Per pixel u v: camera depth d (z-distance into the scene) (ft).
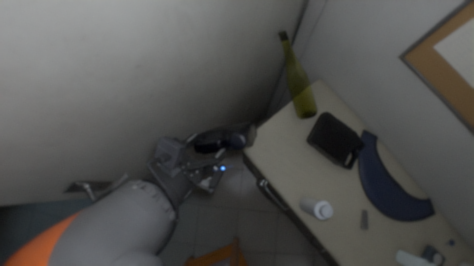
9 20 0.472
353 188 2.027
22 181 0.943
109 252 0.545
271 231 4.419
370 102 1.947
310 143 2.010
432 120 1.446
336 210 1.967
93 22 0.671
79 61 0.744
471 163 1.335
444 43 1.029
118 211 0.686
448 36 0.988
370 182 2.028
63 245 0.507
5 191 0.893
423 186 1.963
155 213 0.769
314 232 1.914
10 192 0.925
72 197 1.463
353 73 1.900
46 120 0.815
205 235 4.395
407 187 2.017
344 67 1.952
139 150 1.749
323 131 1.960
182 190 0.967
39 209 4.476
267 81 2.954
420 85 1.367
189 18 1.010
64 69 0.717
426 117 1.480
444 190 1.729
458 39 0.953
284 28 1.924
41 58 0.619
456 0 0.875
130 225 0.671
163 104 1.482
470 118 1.141
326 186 2.038
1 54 0.513
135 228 0.677
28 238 4.258
